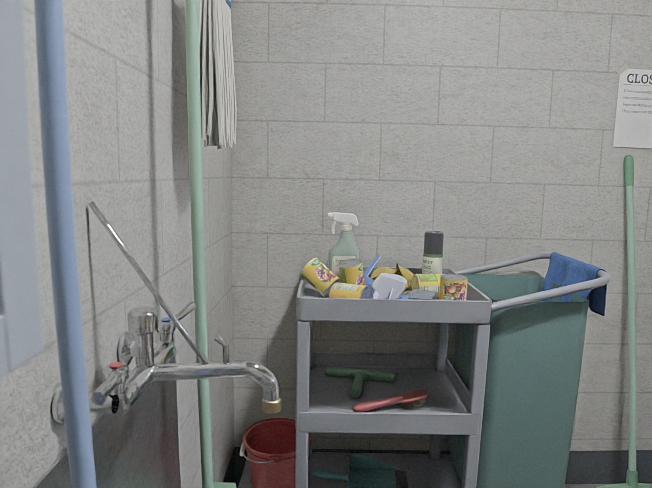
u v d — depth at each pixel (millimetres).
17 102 267
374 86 1683
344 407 1474
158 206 988
